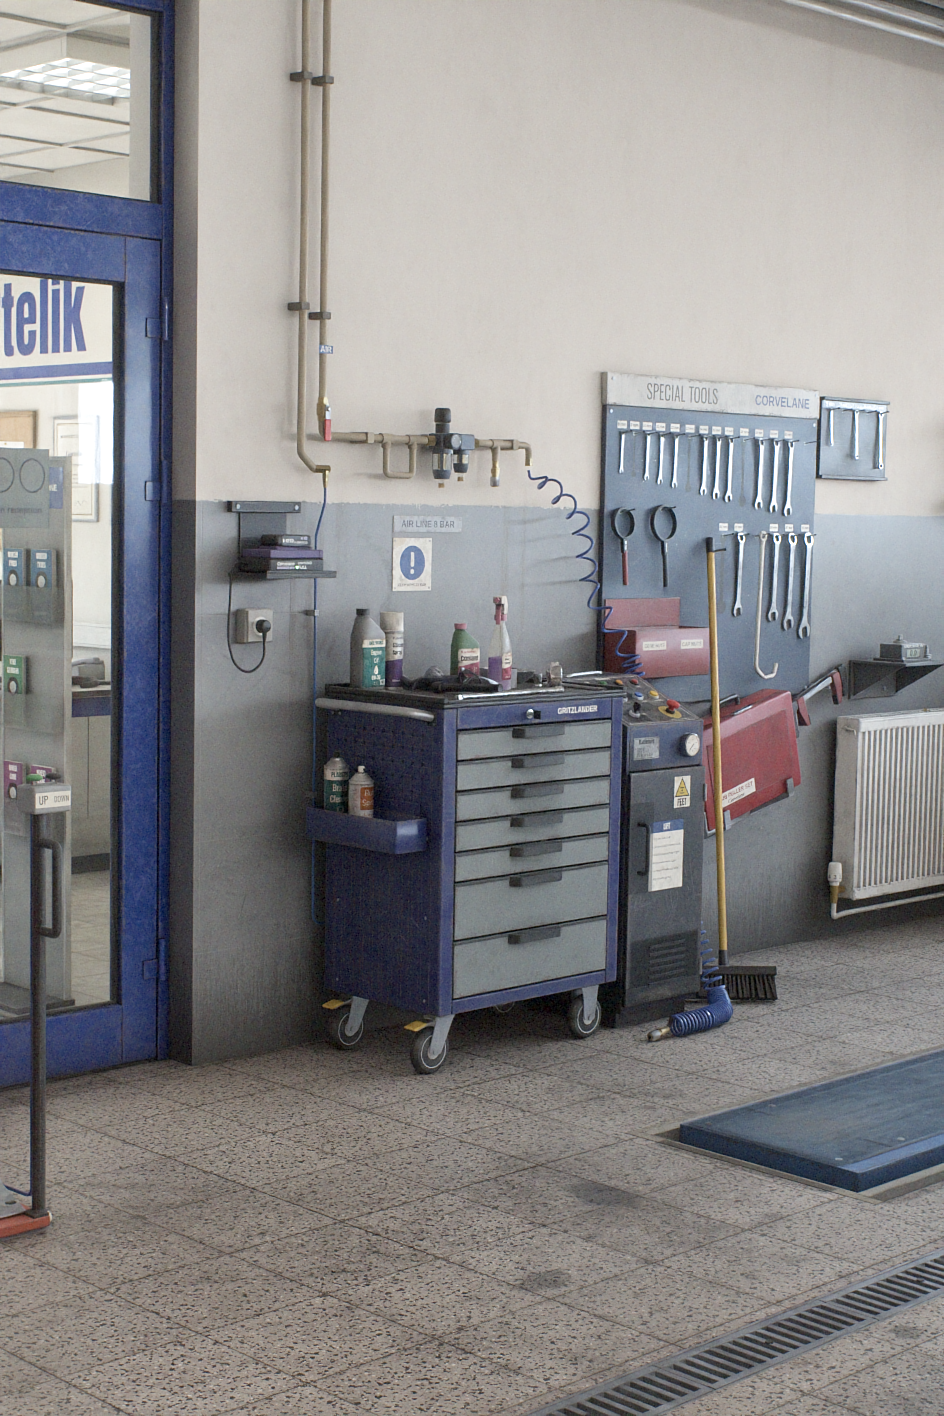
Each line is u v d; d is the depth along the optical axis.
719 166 7.021
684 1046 6.098
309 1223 4.526
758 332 7.226
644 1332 3.954
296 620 5.922
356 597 6.068
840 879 7.601
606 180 6.653
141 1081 5.622
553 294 6.528
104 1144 5.061
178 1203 4.641
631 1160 5.009
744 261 7.147
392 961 5.795
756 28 7.099
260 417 5.781
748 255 7.159
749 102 7.103
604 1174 4.899
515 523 6.488
